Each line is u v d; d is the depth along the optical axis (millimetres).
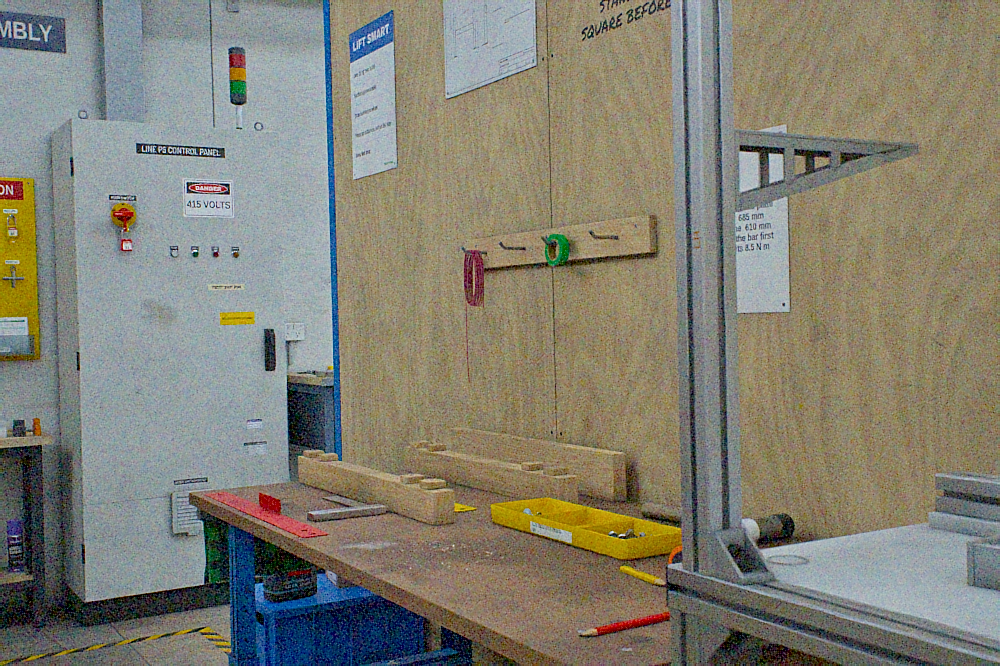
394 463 3143
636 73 2158
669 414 2102
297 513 2125
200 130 4468
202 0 4910
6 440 4230
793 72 1811
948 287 1573
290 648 2782
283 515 2096
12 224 4515
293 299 5117
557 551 1730
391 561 1689
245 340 4559
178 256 4424
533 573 1588
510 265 2541
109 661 3859
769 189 1052
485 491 2330
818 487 1790
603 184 2260
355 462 3378
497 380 2642
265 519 2060
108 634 4192
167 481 4404
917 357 1621
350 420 3402
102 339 4281
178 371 4425
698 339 1017
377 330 3215
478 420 2726
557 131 2396
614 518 1861
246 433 4562
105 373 4287
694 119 1015
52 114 4603
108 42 4630
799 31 1798
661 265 2109
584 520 1925
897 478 1657
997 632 828
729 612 992
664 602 1416
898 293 1646
